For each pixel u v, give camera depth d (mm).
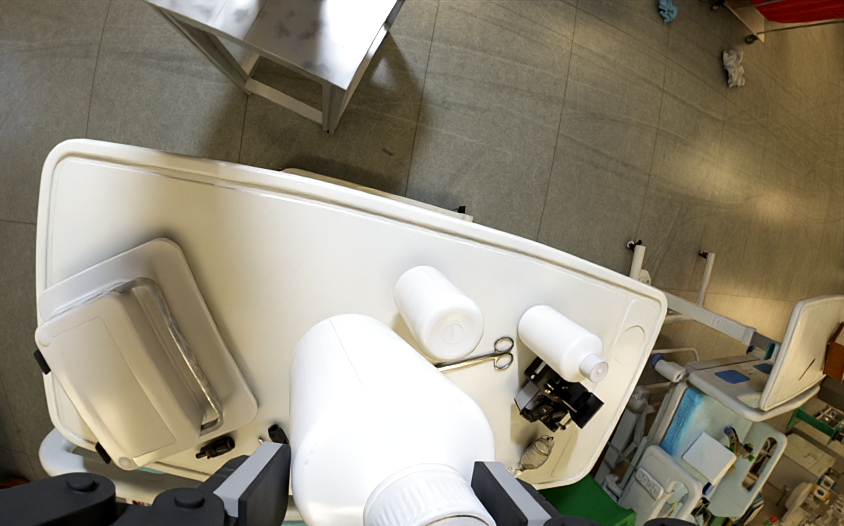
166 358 323
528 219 1489
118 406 278
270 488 70
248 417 382
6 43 724
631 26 1394
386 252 397
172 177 317
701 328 2066
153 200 315
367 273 397
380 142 1252
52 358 243
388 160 1276
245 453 412
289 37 453
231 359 365
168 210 322
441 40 1211
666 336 1960
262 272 366
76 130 928
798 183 2127
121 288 279
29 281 978
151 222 320
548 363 402
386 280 405
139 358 282
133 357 279
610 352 539
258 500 61
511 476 82
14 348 998
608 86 1438
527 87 1343
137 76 955
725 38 1572
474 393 480
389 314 417
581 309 495
